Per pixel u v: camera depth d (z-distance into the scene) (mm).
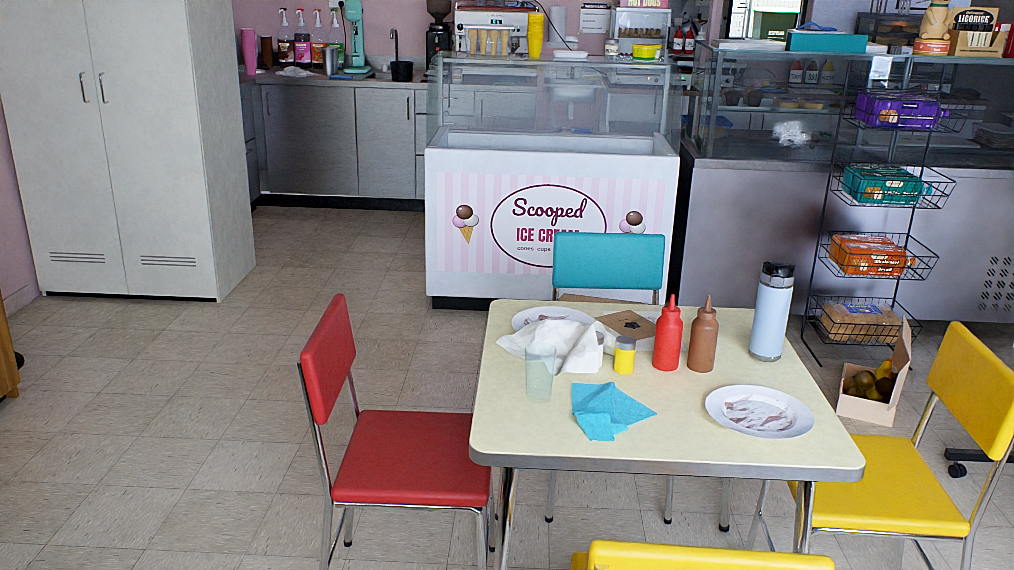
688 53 5871
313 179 5645
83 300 4136
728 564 1228
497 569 1808
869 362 3716
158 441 2962
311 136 5534
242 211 4423
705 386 1910
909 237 3880
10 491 2666
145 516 2566
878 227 3868
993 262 3909
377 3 5802
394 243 5095
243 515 2584
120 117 3804
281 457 2888
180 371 3462
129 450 2903
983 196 3794
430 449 2109
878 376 3383
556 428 1720
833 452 1662
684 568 1237
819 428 1748
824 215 3857
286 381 3405
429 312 4111
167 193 3932
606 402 1804
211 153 3967
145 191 3932
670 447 1664
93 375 3409
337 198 5740
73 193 3951
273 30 5899
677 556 1232
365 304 4184
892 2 5662
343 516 2269
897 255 3422
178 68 3711
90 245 4047
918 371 3645
